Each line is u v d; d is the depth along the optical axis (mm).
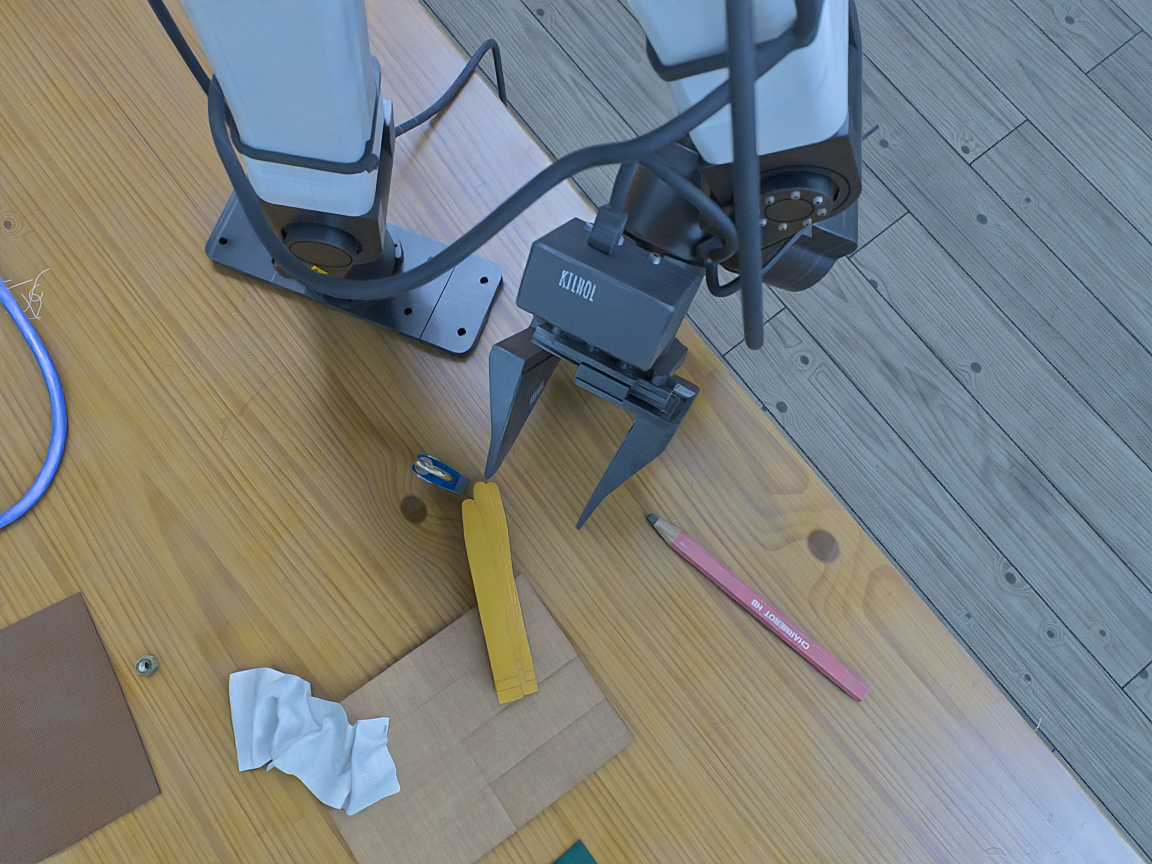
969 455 1277
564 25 1421
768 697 441
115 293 483
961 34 1423
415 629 447
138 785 428
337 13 226
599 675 443
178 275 486
